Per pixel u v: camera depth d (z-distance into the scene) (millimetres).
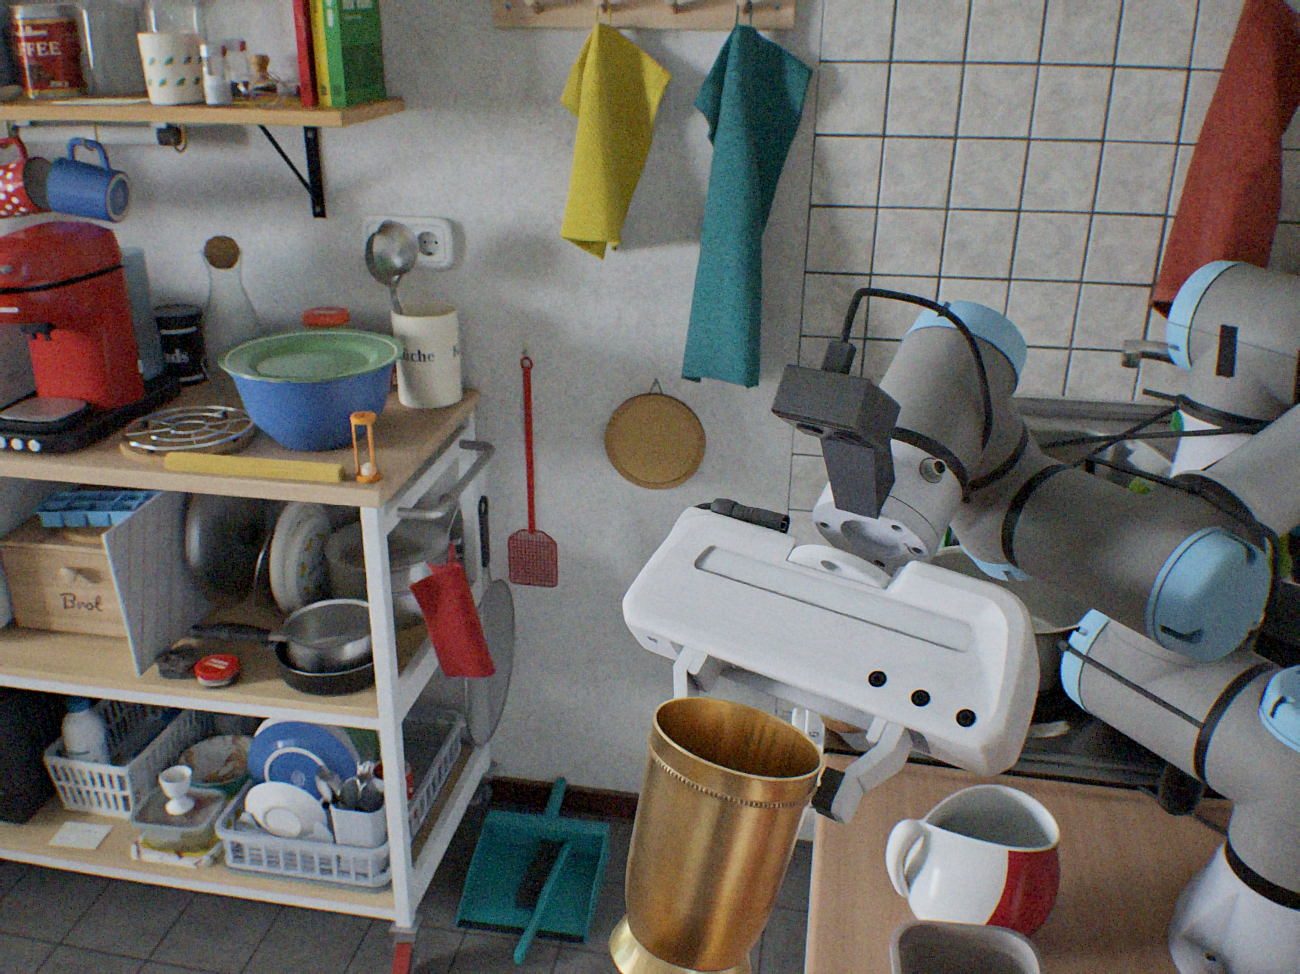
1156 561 563
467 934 2021
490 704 2043
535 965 1958
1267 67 1539
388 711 1744
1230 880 743
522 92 1800
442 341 1857
